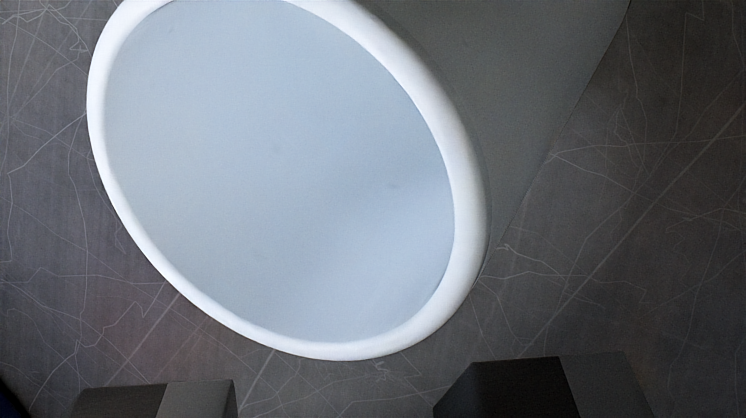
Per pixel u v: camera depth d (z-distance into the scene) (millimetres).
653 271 265
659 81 252
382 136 247
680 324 266
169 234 227
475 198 199
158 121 229
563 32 221
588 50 229
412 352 294
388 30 197
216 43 235
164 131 229
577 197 266
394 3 200
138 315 322
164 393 95
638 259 265
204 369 319
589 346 276
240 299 225
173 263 225
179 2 219
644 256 265
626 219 264
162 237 226
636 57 253
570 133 263
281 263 230
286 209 235
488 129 201
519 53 210
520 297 279
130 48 218
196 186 231
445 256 219
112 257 319
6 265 334
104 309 326
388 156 244
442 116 196
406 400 299
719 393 268
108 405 94
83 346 332
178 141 231
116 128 223
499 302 281
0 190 327
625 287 269
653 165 258
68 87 308
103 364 332
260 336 222
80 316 330
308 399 310
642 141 257
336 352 217
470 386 92
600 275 270
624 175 261
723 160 252
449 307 206
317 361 305
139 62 222
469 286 205
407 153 244
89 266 323
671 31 248
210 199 232
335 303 223
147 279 317
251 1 238
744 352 263
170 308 317
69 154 314
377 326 215
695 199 257
